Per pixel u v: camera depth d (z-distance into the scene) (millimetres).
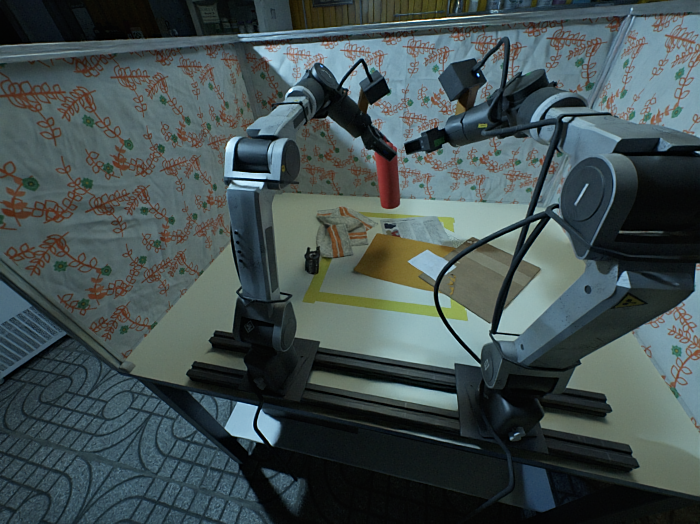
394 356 593
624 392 511
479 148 955
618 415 483
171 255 723
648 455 437
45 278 471
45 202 462
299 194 1220
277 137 392
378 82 533
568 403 476
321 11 2629
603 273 220
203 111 786
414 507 983
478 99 864
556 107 312
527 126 298
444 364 573
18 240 434
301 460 1110
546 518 770
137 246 628
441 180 1055
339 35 834
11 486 1097
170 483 1076
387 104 926
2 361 1478
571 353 296
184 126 726
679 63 551
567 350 291
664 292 200
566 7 2106
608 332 250
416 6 2483
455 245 876
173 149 699
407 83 876
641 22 658
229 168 391
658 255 202
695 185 184
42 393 1390
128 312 621
